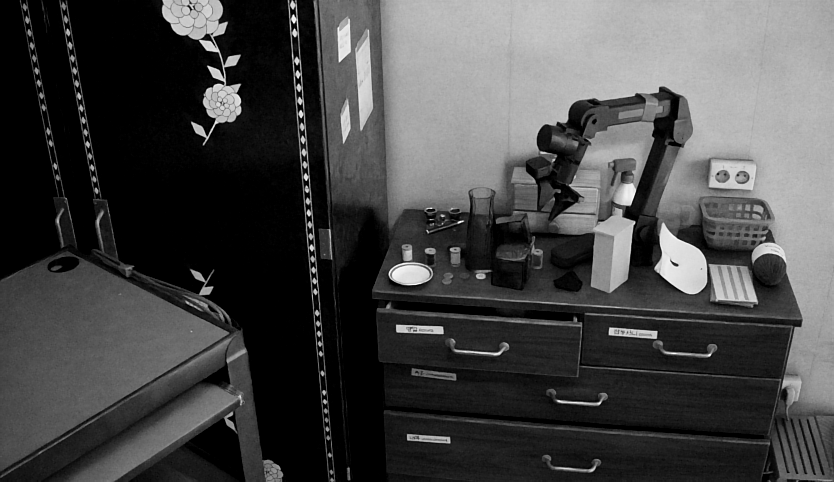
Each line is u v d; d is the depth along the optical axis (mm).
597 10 2306
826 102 2308
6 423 1450
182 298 1765
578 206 2429
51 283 1848
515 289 2242
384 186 2593
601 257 2189
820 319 2600
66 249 1970
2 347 1644
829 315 2589
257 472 1816
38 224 2158
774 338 2116
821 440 2627
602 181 2521
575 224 2454
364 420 2510
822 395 2718
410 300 2248
